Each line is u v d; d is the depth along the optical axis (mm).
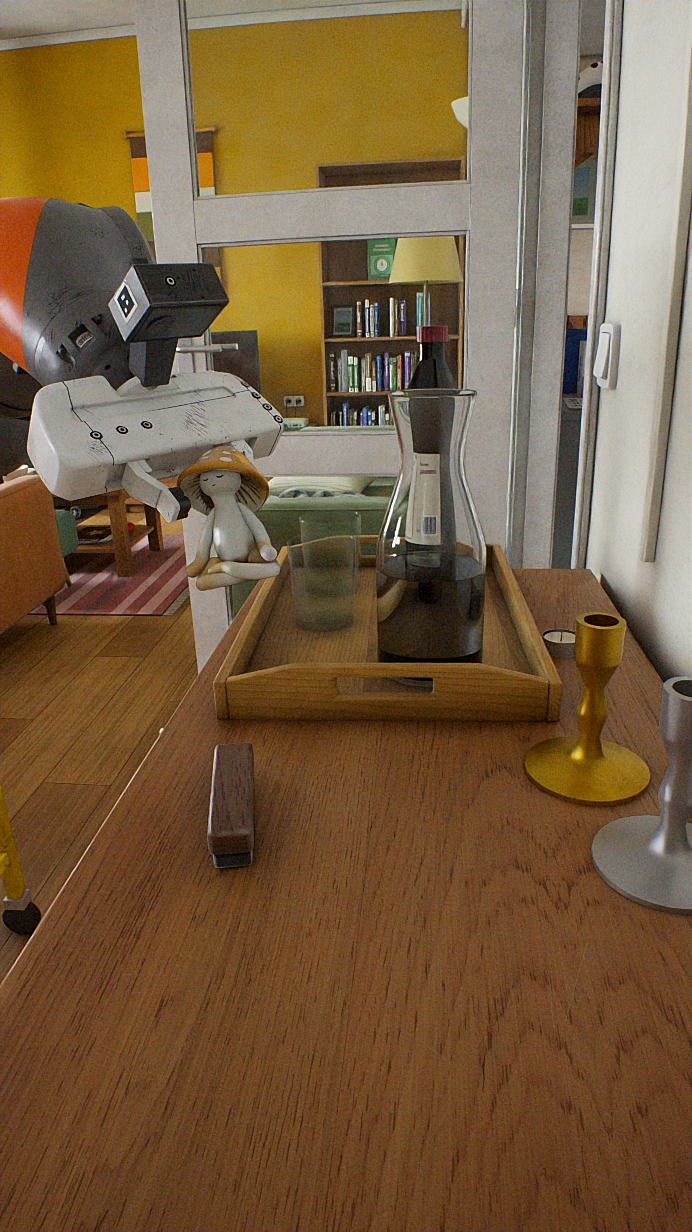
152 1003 381
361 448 2012
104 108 4429
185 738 632
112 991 389
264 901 449
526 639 740
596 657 518
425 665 632
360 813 528
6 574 2616
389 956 406
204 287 523
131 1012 376
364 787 558
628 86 854
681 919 422
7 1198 290
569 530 2168
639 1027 358
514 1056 346
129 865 483
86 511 5022
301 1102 329
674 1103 320
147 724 2285
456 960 402
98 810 1878
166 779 575
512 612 832
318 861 482
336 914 437
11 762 2100
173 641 2885
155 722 2295
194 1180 297
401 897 449
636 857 459
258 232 1859
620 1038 352
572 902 439
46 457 514
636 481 844
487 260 1801
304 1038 360
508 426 1932
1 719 2338
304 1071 343
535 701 633
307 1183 295
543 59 1673
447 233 1799
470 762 585
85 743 2188
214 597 2236
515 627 810
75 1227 280
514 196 1742
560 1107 321
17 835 1790
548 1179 293
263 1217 283
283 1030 364
